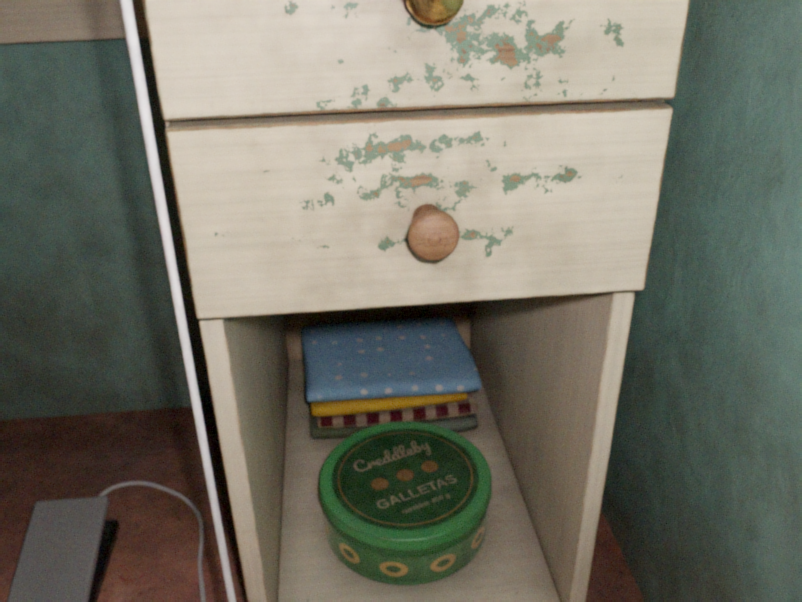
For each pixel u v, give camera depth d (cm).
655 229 72.3
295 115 44.7
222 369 52.8
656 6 41.9
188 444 106.6
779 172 51.4
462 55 42.1
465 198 46.3
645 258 49.8
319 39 40.8
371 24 40.7
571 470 65.9
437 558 72.4
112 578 85.0
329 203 45.5
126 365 110.0
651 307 74.2
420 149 44.5
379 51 41.5
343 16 40.4
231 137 42.9
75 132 92.9
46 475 101.0
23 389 110.1
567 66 43.0
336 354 96.8
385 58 41.7
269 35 40.5
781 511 53.7
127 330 107.2
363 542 71.7
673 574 73.2
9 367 108.2
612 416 58.8
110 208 98.1
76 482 99.7
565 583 69.9
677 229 67.6
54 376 109.6
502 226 47.5
